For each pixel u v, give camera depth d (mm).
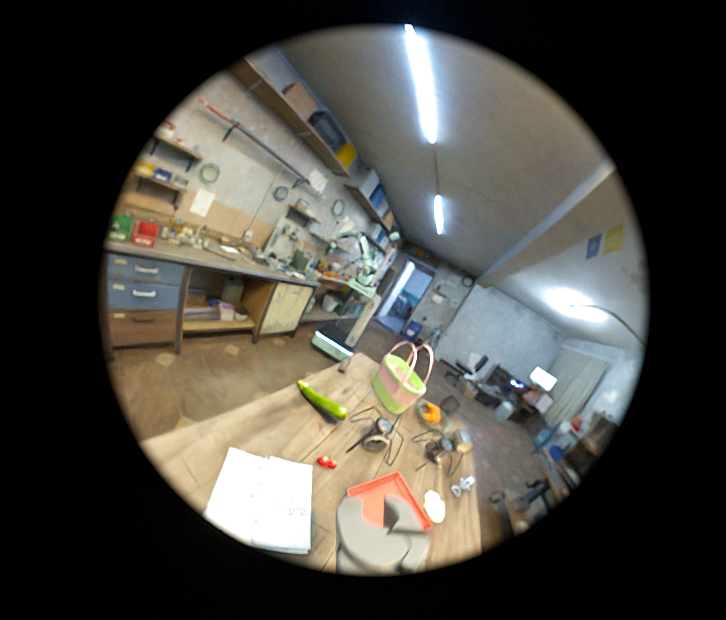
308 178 1659
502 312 3983
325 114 1070
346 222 2632
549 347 3372
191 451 172
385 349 3346
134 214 521
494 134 780
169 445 148
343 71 728
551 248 1175
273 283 1389
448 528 228
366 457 399
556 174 706
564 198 809
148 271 497
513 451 1716
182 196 787
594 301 1387
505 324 3931
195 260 726
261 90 660
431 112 883
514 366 3736
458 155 1184
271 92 681
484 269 3475
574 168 561
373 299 1980
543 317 3382
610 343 1629
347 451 383
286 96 751
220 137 758
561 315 2520
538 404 2531
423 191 2120
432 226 3103
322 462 312
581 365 2187
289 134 1171
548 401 2328
